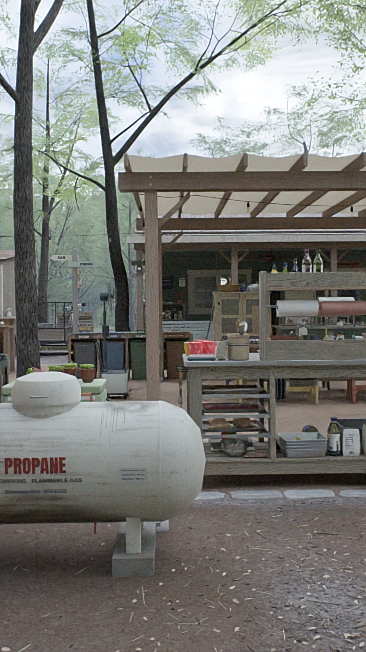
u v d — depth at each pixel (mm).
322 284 4498
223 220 10761
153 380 7096
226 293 11158
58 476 3056
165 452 3087
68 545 3534
